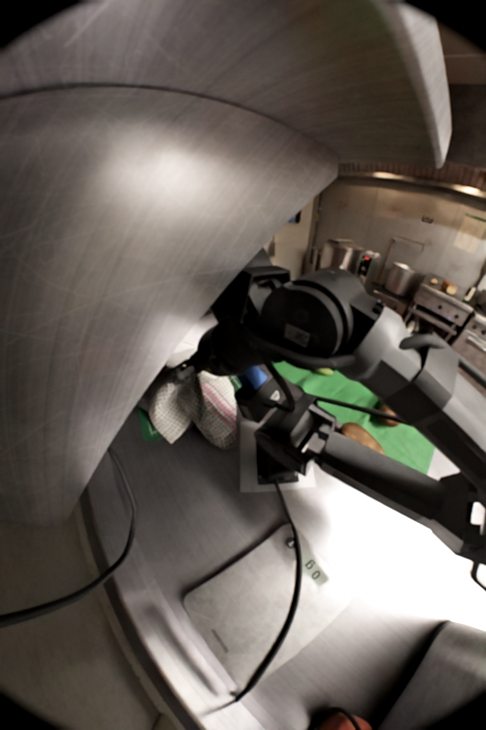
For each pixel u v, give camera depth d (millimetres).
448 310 1278
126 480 188
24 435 71
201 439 369
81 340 74
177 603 163
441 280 1535
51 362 68
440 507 100
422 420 80
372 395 433
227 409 401
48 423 80
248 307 139
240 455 336
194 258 89
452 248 1299
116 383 101
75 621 63
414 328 1903
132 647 75
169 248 78
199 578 193
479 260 1103
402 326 82
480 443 56
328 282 89
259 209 92
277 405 213
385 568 176
